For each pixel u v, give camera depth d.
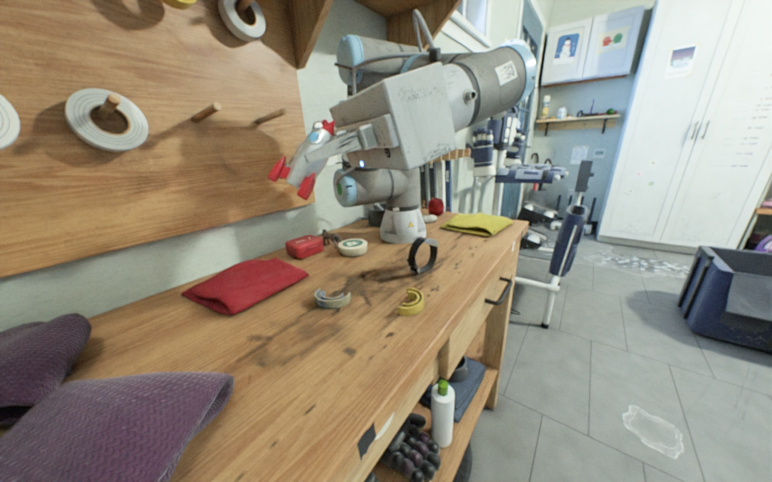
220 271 0.574
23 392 0.243
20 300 0.376
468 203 1.787
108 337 0.382
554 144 3.102
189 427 0.209
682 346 1.381
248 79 0.541
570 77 2.640
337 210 0.835
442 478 0.696
